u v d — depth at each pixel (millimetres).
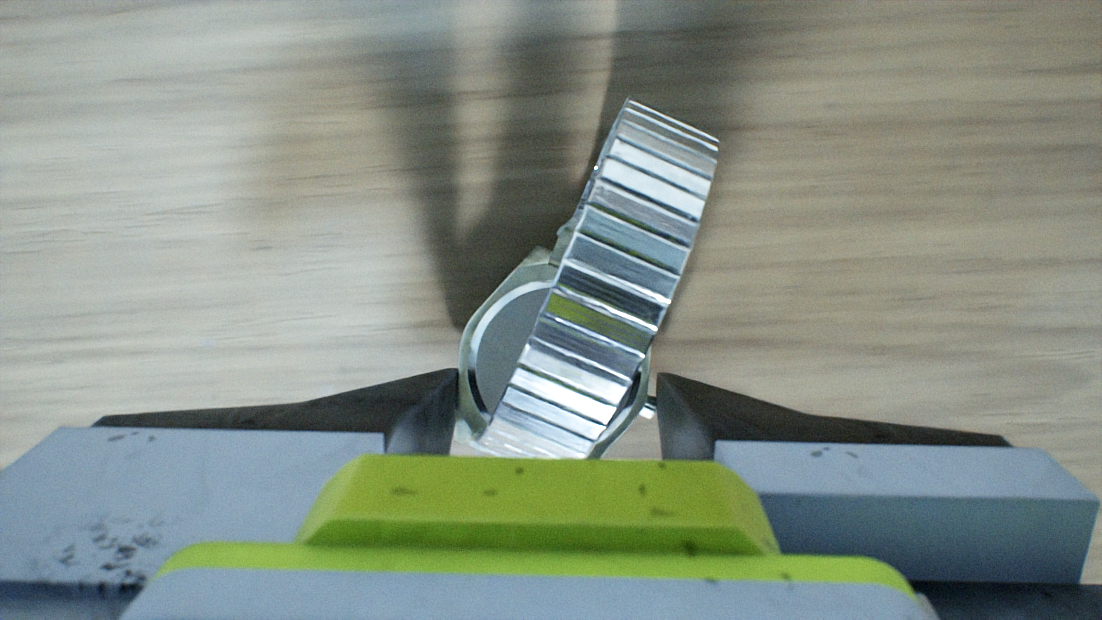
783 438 99
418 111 155
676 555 55
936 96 155
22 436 164
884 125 156
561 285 111
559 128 156
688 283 160
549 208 158
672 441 130
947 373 163
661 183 115
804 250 159
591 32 153
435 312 161
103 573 68
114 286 160
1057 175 157
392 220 158
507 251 159
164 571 54
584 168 157
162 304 161
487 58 154
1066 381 163
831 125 156
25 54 154
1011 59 154
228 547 55
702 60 154
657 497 59
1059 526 83
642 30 153
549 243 159
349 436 92
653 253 112
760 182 157
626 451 165
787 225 158
